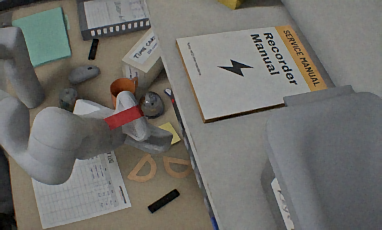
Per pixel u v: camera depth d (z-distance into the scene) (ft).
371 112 1.161
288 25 1.882
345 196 0.983
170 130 3.522
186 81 1.625
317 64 1.796
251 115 1.563
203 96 1.542
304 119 1.107
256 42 1.770
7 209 3.717
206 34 1.813
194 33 1.806
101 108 2.012
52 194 3.013
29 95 3.309
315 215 0.924
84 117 1.559
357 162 1.056
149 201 3.120
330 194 0.983
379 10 1.276
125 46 4.121
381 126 1.142
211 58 1.671
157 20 1.831
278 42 1.792
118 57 4.015
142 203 3.100
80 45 4.056
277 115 1.106
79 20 4.237
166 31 1.792
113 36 4.191
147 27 4.288
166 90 3.803
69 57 3.933
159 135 1.968
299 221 0.924
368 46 1.410
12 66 2.939
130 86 3.550
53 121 1.272
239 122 1.535
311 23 1.815
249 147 1.470
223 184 1.364
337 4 1.555
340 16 1.557
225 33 1.779
